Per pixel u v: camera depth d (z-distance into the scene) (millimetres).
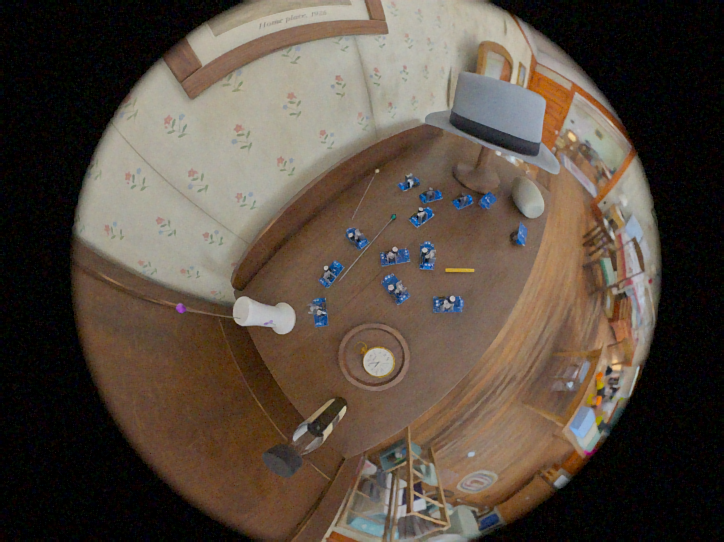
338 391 223
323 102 223
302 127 245
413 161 374
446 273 260
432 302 249
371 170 368
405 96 306
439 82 296
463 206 296
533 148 134
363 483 744
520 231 232
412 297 258
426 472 500
